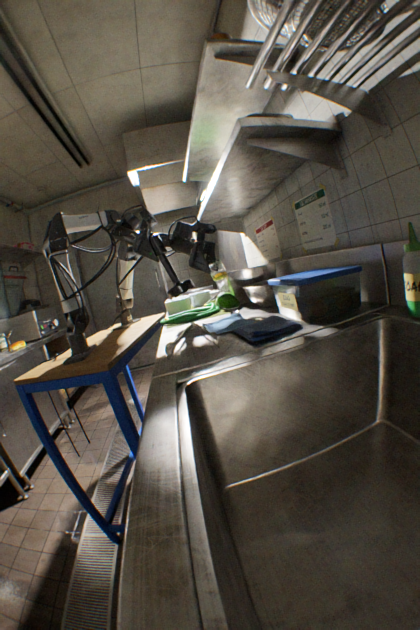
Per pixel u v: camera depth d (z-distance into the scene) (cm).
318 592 15.1
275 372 41.0
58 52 65.2
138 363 319.6
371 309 51.3
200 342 61.3
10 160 143.5
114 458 132.8
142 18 61.9
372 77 30.2
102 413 200.5
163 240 97.1
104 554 61.0
